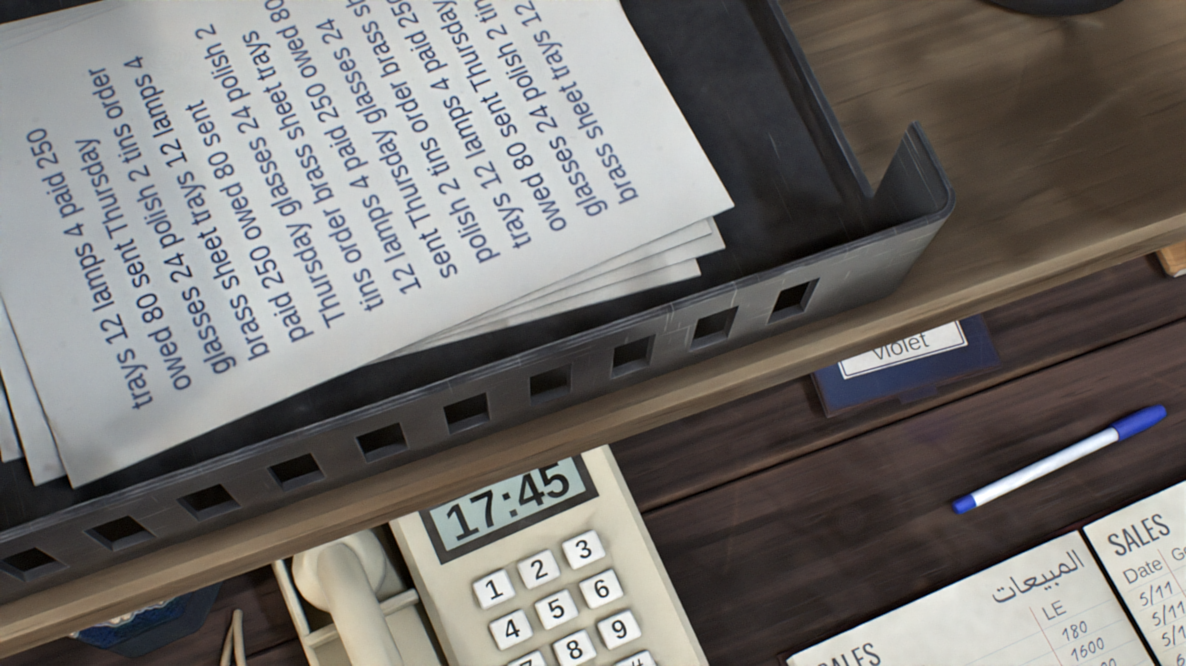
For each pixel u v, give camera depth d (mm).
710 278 448
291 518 423
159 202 450
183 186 452
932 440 897
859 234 454
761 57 476
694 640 819
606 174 455
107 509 366
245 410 426
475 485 442
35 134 458
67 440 422
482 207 450
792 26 485
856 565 868
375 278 441
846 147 456
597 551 817
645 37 479
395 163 456
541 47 471
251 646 848
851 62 481
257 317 436
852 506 881
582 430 436
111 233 446
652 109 463
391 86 466
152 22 473
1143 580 854
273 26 473
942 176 398
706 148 464
